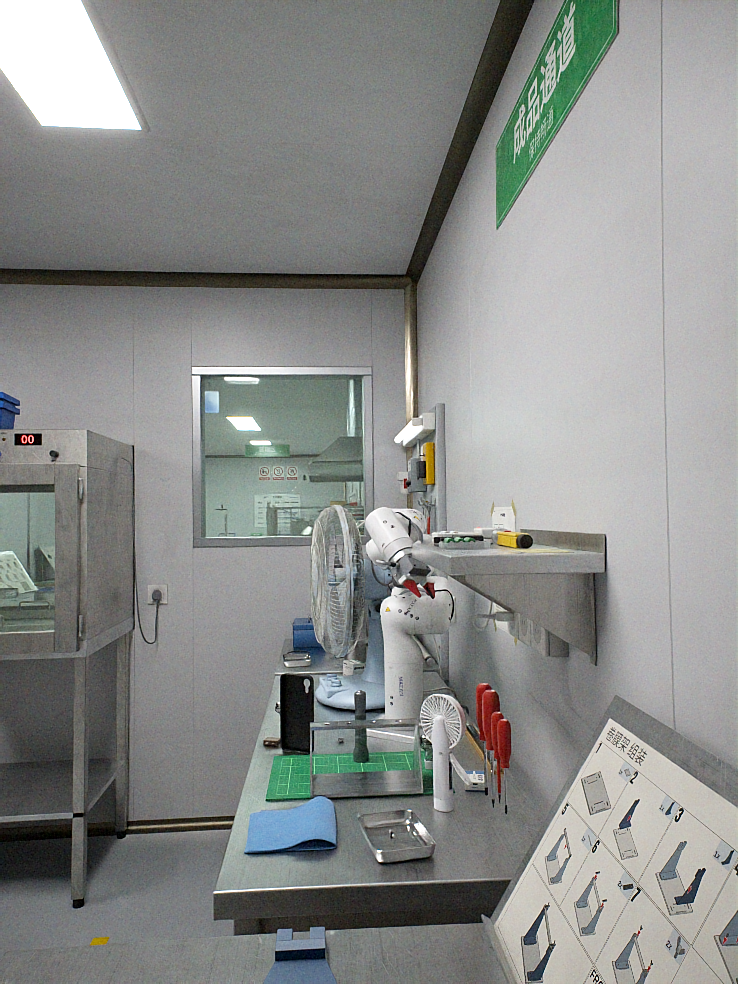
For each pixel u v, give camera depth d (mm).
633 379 1004
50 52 1670
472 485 2071
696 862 667
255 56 1695
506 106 1670
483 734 1314
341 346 3230
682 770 753
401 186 2354
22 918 2466
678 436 881
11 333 3140
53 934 2367
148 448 3162
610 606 1092
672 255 894
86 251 2902
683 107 870
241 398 6504
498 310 1751
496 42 1649
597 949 724
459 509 2267
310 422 8234
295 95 1848
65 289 3160
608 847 795
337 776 1452
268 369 3198
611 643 1091
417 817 1223
